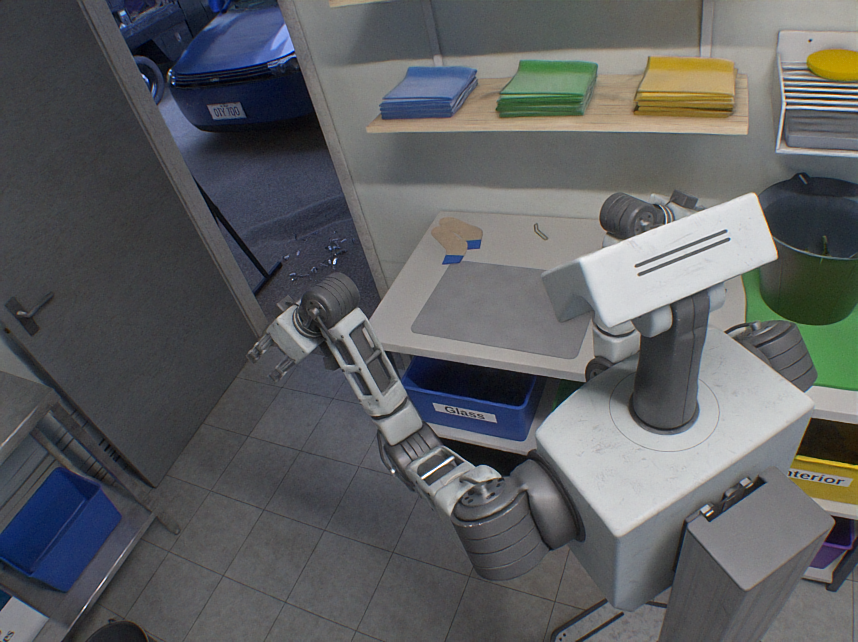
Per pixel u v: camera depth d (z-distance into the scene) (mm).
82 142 2033
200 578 2168
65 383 2077
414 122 1455
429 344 1534
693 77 1231
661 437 645
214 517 2363
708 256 517
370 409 975
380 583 2019
